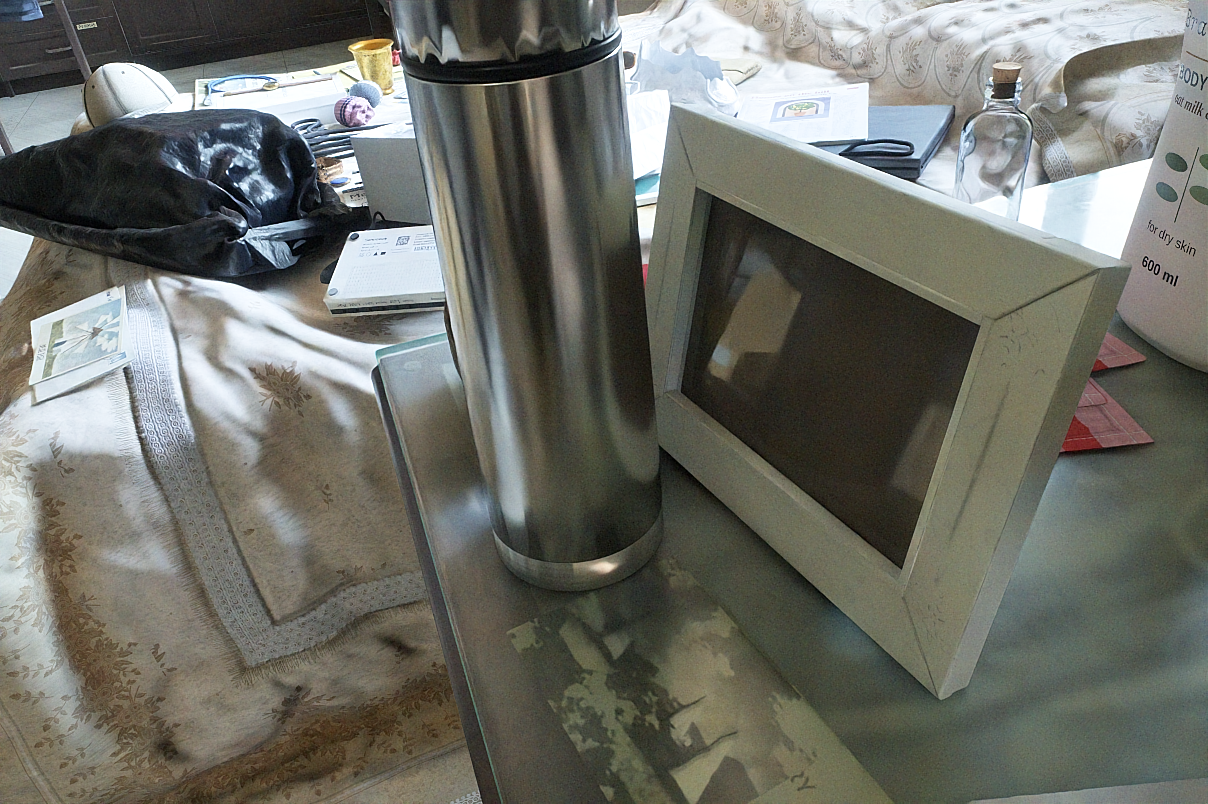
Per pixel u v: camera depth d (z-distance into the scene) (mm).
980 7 1578
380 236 1171
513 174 260
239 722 1134
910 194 276
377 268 1130
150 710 1093
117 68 1884
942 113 1465
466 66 247
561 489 323
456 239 280
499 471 329
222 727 1127
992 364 259
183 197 1206
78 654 1033
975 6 1600
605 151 269
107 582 1009
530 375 297
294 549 1056
